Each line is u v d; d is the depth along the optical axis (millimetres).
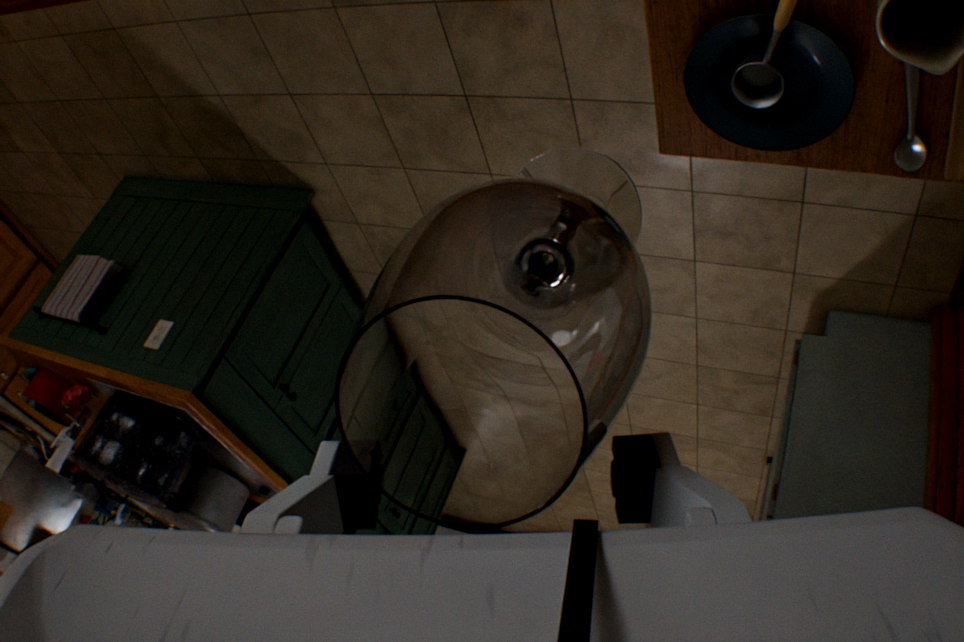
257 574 135
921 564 126
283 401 2666
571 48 1789
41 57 2560
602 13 1675
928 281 1964
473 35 1860
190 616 125
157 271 2621
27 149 3197
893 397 1991
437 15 1844
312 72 2169
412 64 2013
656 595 126
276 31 2074
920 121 604
